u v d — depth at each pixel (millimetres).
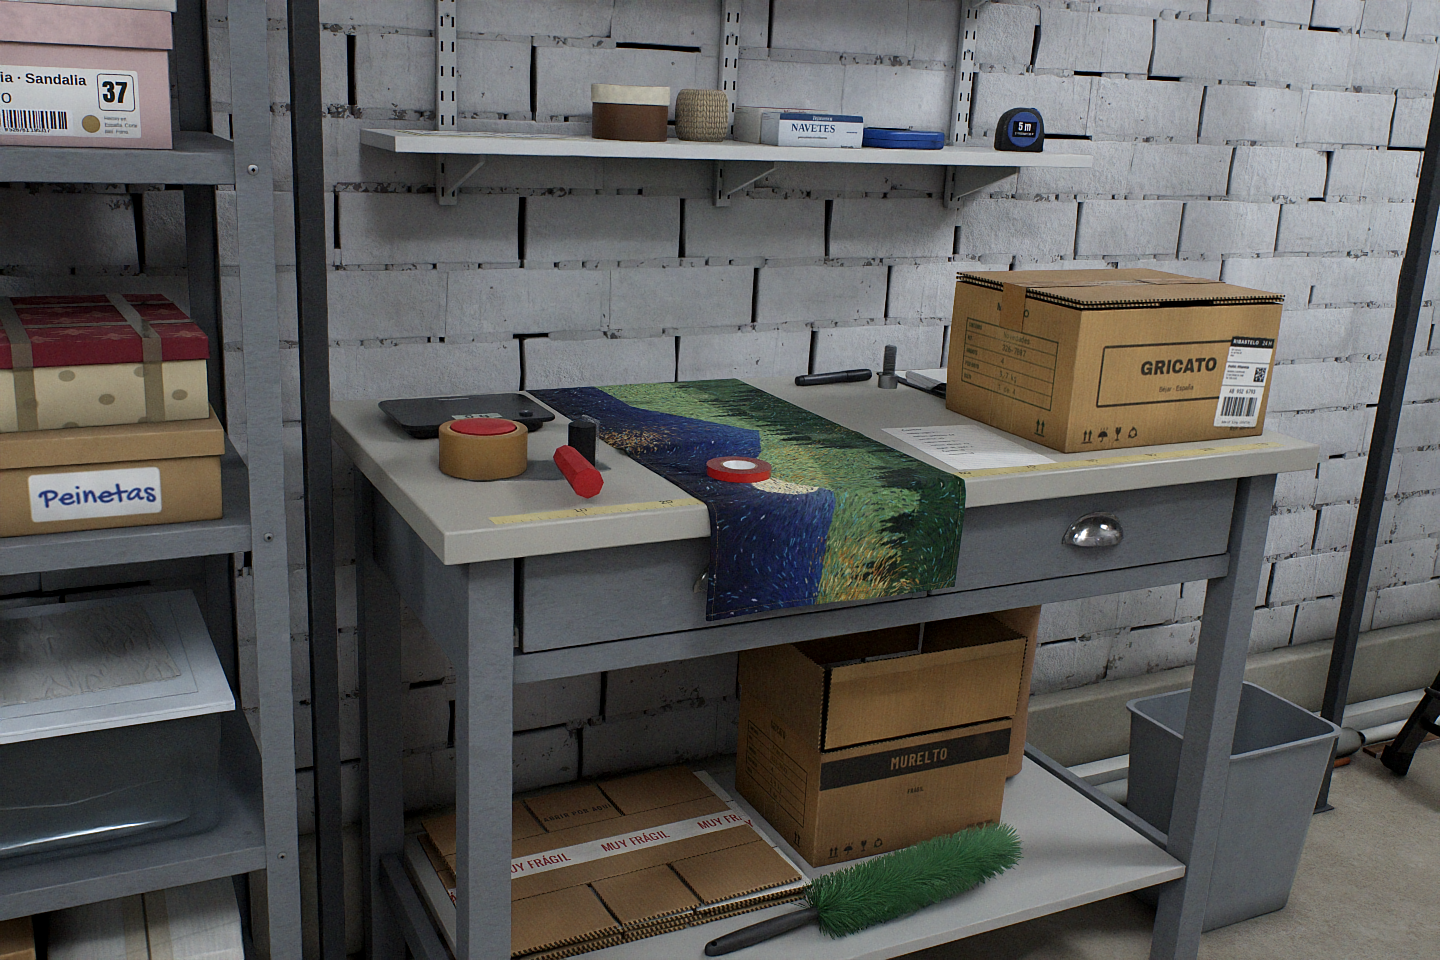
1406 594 3170
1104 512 1833
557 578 1498
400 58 1866
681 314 2157
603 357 2118
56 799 1561
